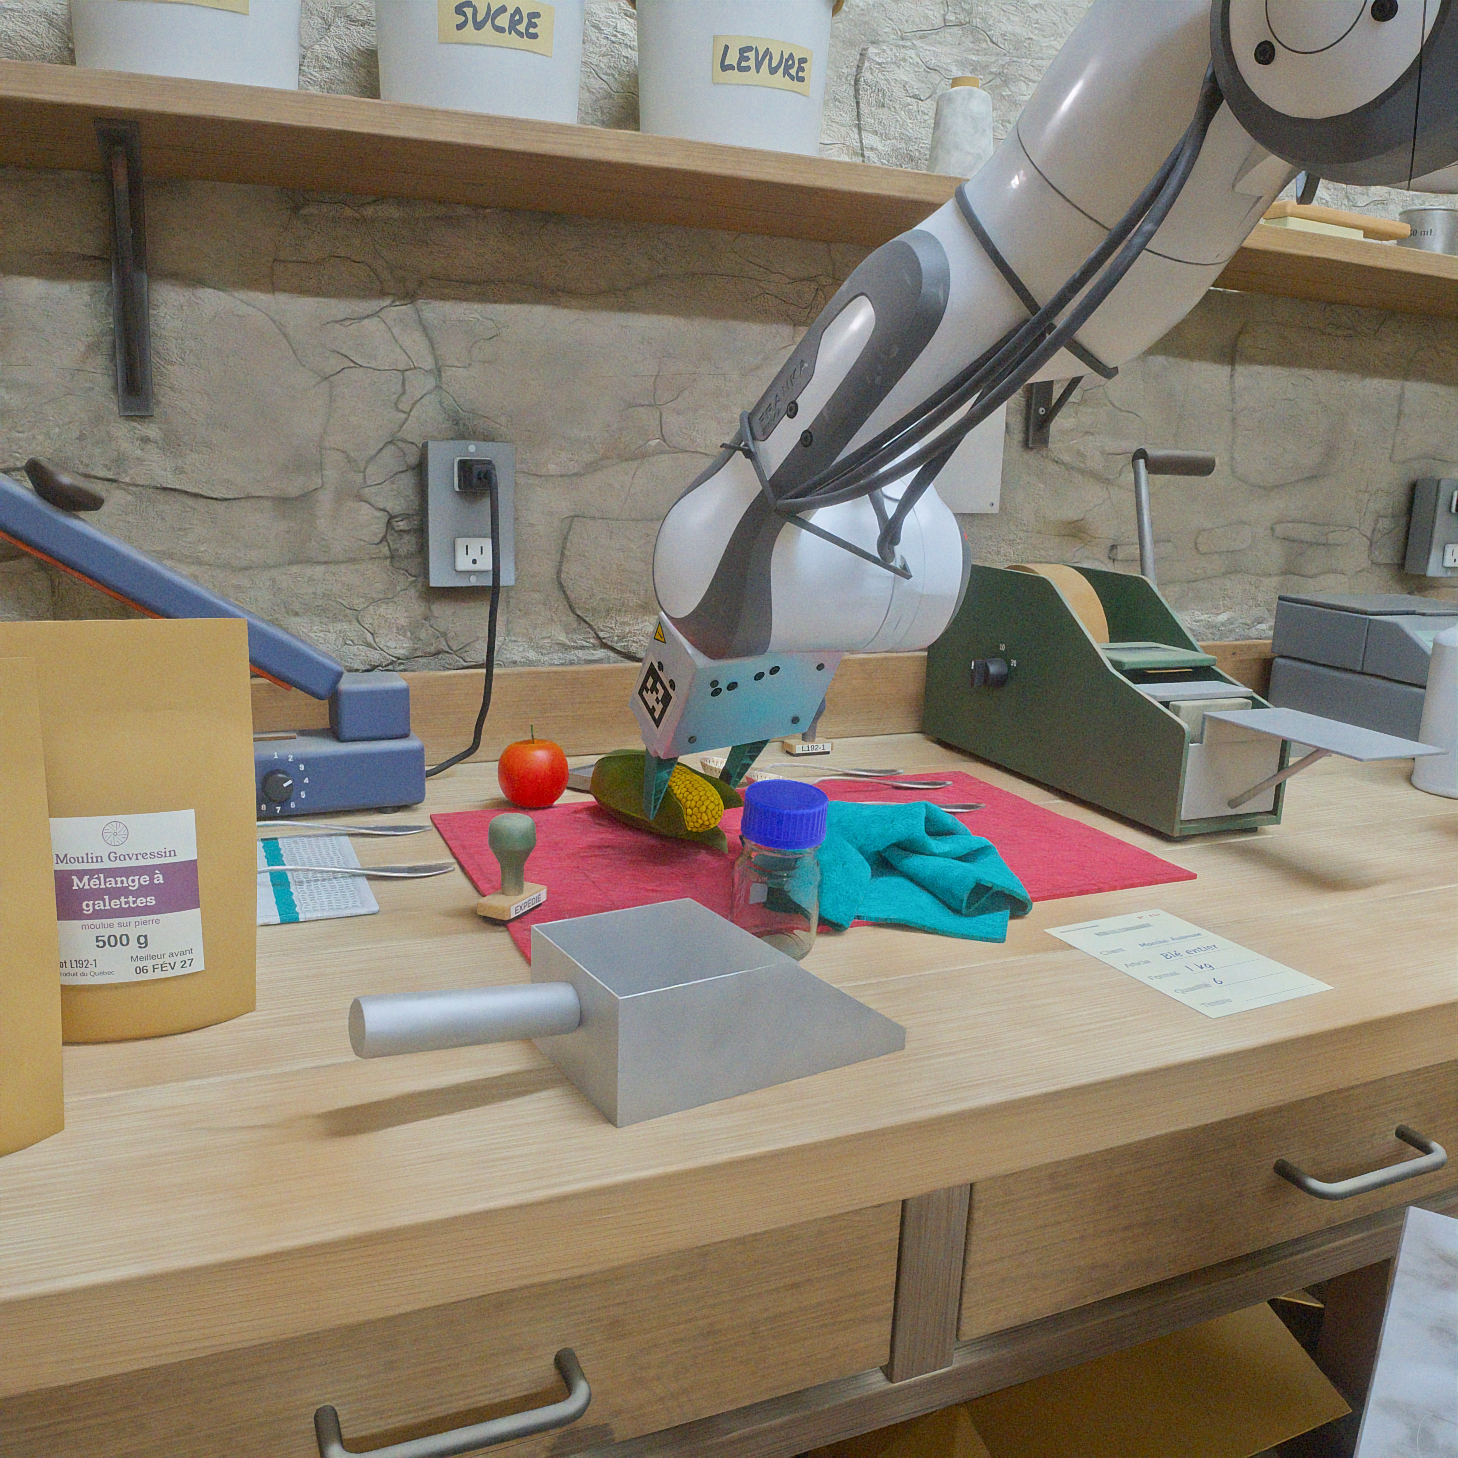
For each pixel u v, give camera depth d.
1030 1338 0.721
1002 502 1.439
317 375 1.122
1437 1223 0.609
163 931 0.635
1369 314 1.602
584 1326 0.591
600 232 1.197
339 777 1.023
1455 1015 0.754
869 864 0.919
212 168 0.988
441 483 1.136
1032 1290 0.707
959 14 1.292
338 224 1.106
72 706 0.622
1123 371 1.461
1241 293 1.517
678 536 0.667
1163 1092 0.664
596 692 1.261
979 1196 0.674
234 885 0.658
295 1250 0.488
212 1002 0.660
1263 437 1.568
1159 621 1.198
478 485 1.105
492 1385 0.578
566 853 0.955
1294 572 1.651
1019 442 1.431
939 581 0.698
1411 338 1.645
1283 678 1.530
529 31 0.933
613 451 1.242
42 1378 0.458
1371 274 1.311
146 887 0.629
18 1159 0.533
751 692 0.871
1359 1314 1.306
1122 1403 0.983
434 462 1.129
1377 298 1.489
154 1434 0.517
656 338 1.235
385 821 1.033
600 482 1.250
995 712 1.262
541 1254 0.533
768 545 0.634
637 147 0.946
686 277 1.235
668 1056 0.587
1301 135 0.376
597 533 1.256
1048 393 1.411
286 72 0.908
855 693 1.381
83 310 1.037
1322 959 0.806
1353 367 1.602
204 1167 0.535
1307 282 1.393
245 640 0.643
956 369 0.553
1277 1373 1.029
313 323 1.116
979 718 1.288
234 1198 0.514
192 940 0.644
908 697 1.410
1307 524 1.634
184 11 0.840
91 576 0.935
